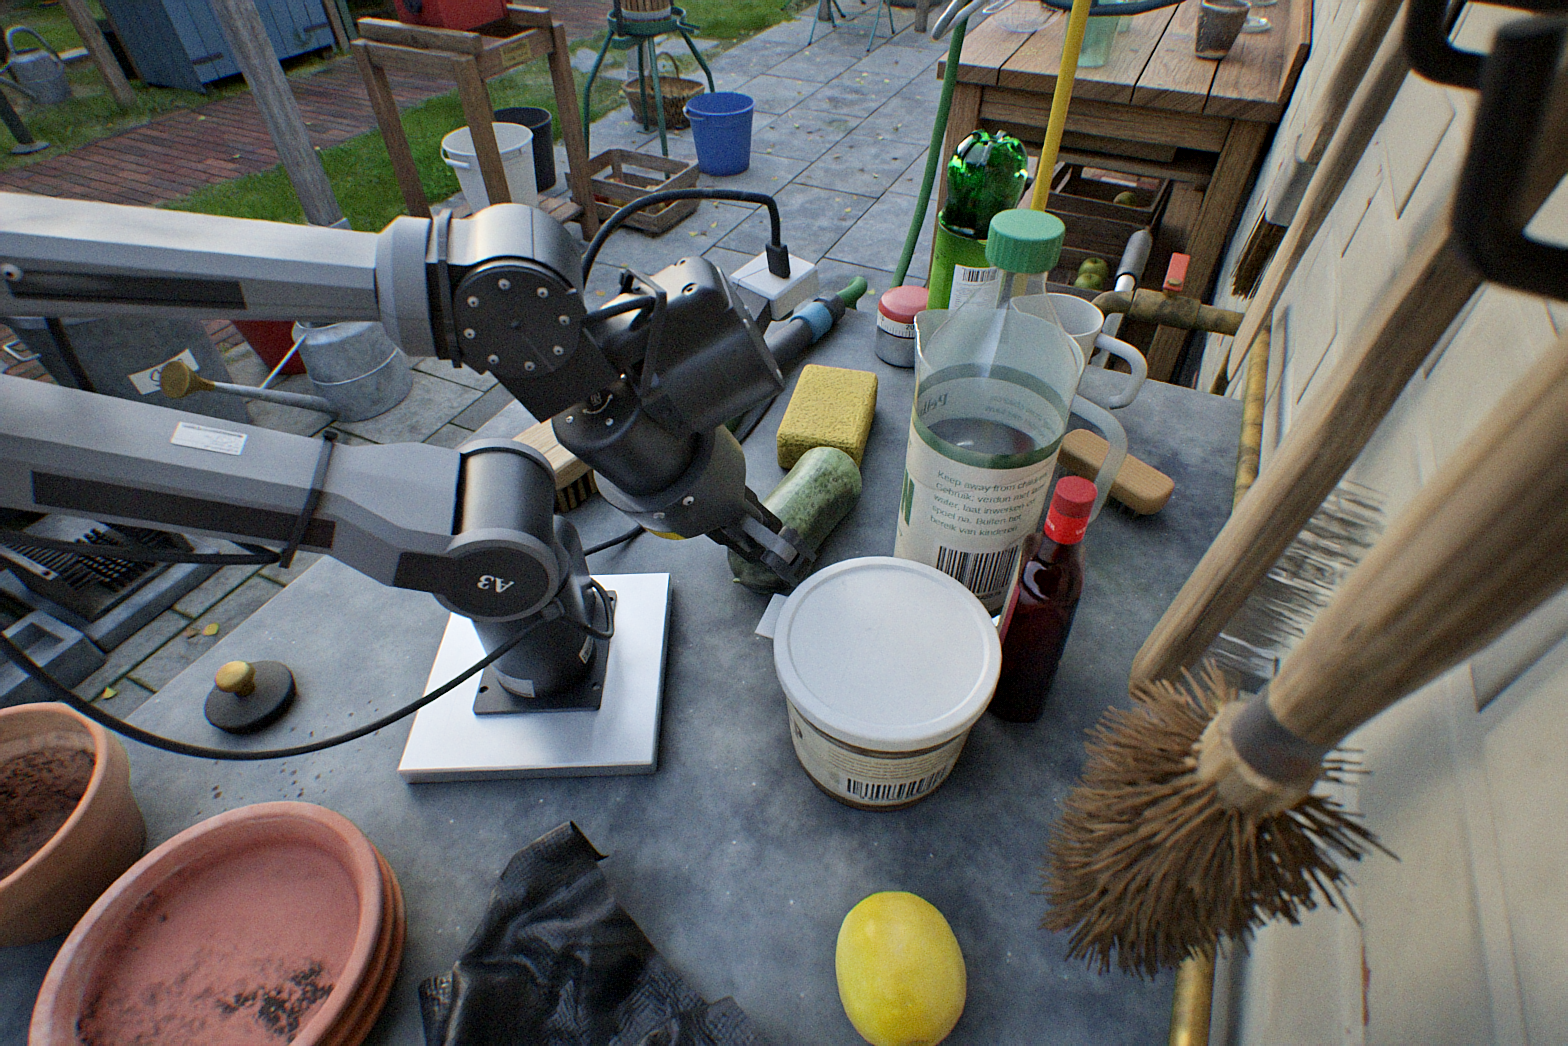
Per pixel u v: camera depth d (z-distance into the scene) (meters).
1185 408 0.736
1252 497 0.276
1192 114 1.444
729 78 4.353
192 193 3.210
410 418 2.178
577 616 0.475
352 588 0.583
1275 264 0.420
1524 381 0.126
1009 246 0.366
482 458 0.429
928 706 0.398
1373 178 0.599
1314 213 0.388
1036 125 1.568
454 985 0.360
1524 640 0.235
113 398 0.353
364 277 0.307
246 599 1.720
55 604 1.646
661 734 0.496
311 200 2.650
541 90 4.182
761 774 0.477
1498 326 0.319
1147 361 1.762
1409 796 0.268
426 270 0.309
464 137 2.678
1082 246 2.213
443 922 0.418
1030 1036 0.380
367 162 3.497
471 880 0.433
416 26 2.262
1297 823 0.197
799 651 0.422
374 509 0.375
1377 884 0.270
